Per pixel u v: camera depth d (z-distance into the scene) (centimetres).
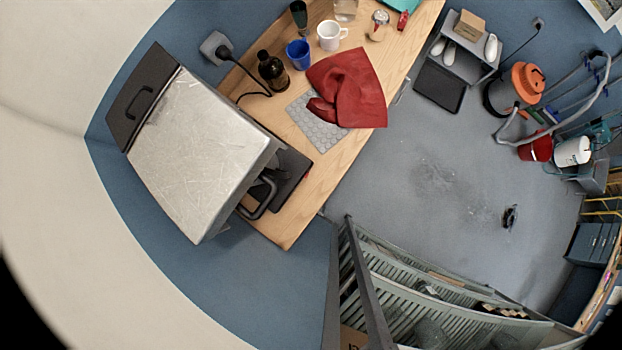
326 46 74.7
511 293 94.5
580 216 102.5
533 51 112.4
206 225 23.6
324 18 83.7
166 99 29.8
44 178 11.7
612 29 40.6
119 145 26.6
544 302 73.6
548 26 88.0
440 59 164.4
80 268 8.3
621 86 48.9
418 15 82.5
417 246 126.6
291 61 70.6
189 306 17.9
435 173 143.1
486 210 129.0
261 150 26.7
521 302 85.8
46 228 7.0
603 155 88.7
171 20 39.7
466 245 121.7
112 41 28.5
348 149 67.1
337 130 68.9
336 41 72.8
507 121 122.6
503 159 140.5
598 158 97.1
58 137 20.1
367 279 45.6
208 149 26.9
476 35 124.5
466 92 161.3
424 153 148.5
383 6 84.6
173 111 29.0
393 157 149.3
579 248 73.9
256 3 61.7
